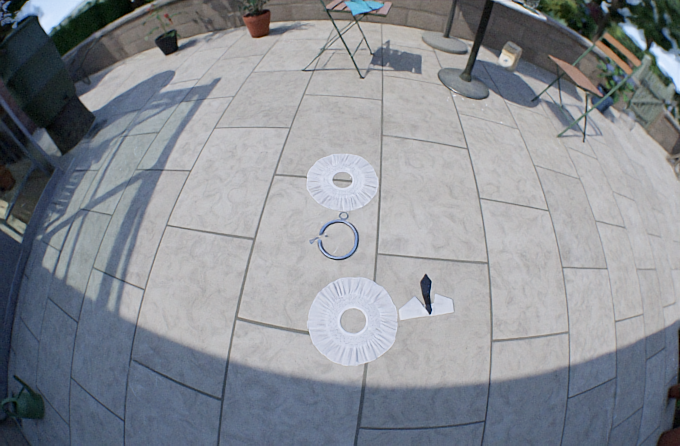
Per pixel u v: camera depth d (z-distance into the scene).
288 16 2.026
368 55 1.614
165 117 1.328
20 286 0.699
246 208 0.986
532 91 1.565
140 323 0.740
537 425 0.541
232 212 0.978
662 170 1.353
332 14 1.989
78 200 1.029
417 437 0.589
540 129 1.299
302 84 1.405
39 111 0.826
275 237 0.928
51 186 1.041
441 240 0.922
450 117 1.273
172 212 0.980
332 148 1.136
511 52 1.550
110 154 1.202
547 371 0.645
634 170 1.236
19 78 0.495
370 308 0.804
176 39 1.847
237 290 0.831
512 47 1.525
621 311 0.701
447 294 0.823
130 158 1.164
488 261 0.879
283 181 1.047
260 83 1.430
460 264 0.874
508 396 0.624
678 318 0.540
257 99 1.341
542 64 1.876
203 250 0.898
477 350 0.721
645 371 0.484
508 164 1.120
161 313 0.769
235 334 0.755
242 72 1.526
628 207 1.020
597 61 1.456
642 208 1.023
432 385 0.676
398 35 1.861
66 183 1.110
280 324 0.780
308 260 0.887
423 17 1.874
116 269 0.839
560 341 0.695
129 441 0.484
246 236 0.930
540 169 1.117
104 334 0.693
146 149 1.190
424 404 0.646
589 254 0.870
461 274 0.856
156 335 0.726
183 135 1.221
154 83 1.611
